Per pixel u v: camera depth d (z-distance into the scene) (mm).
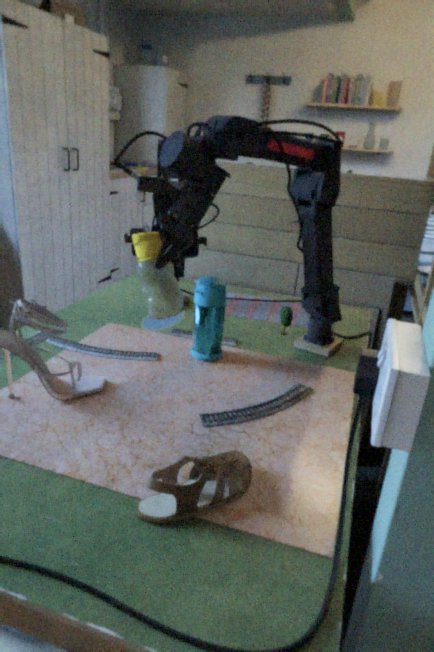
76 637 488
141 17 4444
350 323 1343
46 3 2632
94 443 741
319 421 848
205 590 518
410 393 441
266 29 4147
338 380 1003
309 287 1083
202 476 607
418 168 4128
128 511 617
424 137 4037
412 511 506
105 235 3383
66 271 3016
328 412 879
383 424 459
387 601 555
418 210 1665
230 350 1106
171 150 764
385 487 591
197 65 4427
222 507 633
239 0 3744
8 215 2525
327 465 732
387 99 3982
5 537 564
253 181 1814
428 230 3566
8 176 2445
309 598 518
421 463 484
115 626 473
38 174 2605
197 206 813
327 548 581
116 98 4126
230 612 496
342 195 1729
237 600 509
